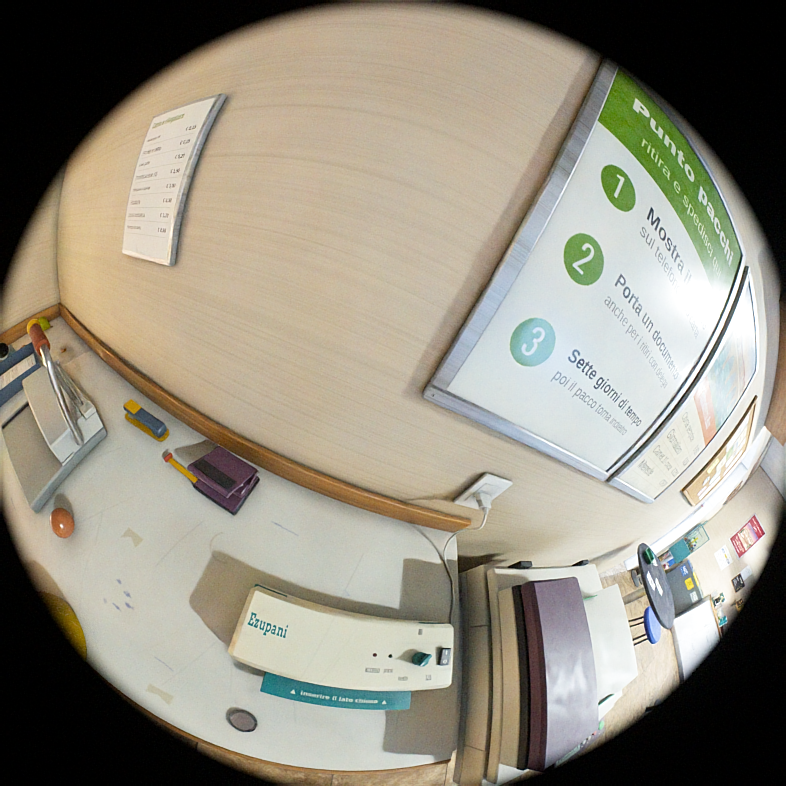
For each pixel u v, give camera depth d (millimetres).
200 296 269
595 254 179
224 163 149
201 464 325
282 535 372
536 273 212
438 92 98
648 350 224
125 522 195
